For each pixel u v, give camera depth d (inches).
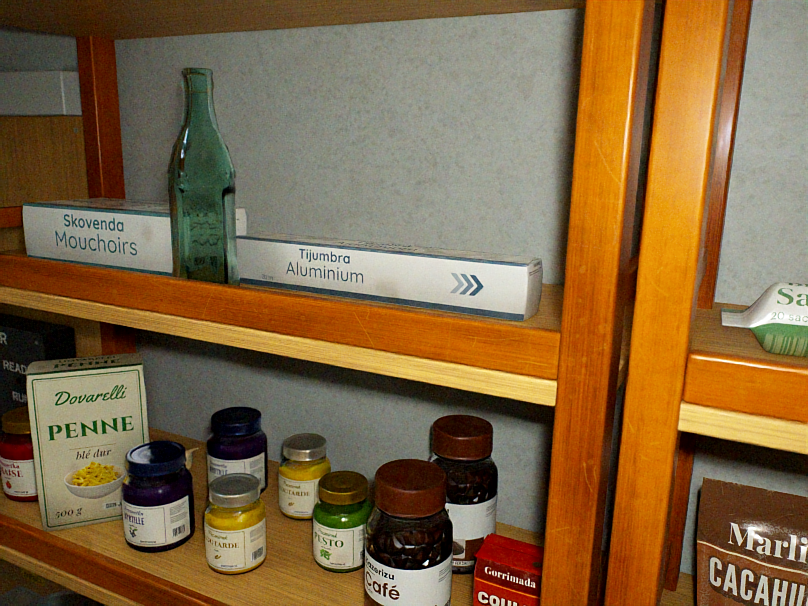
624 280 15.96
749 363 14.41
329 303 19.00
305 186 33.79
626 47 14.07
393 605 23.06
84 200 31.80
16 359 42.40
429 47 29.51
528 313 22.23
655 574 15.99
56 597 36.53
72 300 23.80
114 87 37.10
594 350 15.60
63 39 39.36
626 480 15.86
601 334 15.46
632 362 15.27
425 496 22.50
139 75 37.28
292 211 34.43
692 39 13.50
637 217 26.99
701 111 13.68
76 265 23.61
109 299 23.03
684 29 13.53
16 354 42.30
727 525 21.13
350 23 30.20
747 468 26.95
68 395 29.20
